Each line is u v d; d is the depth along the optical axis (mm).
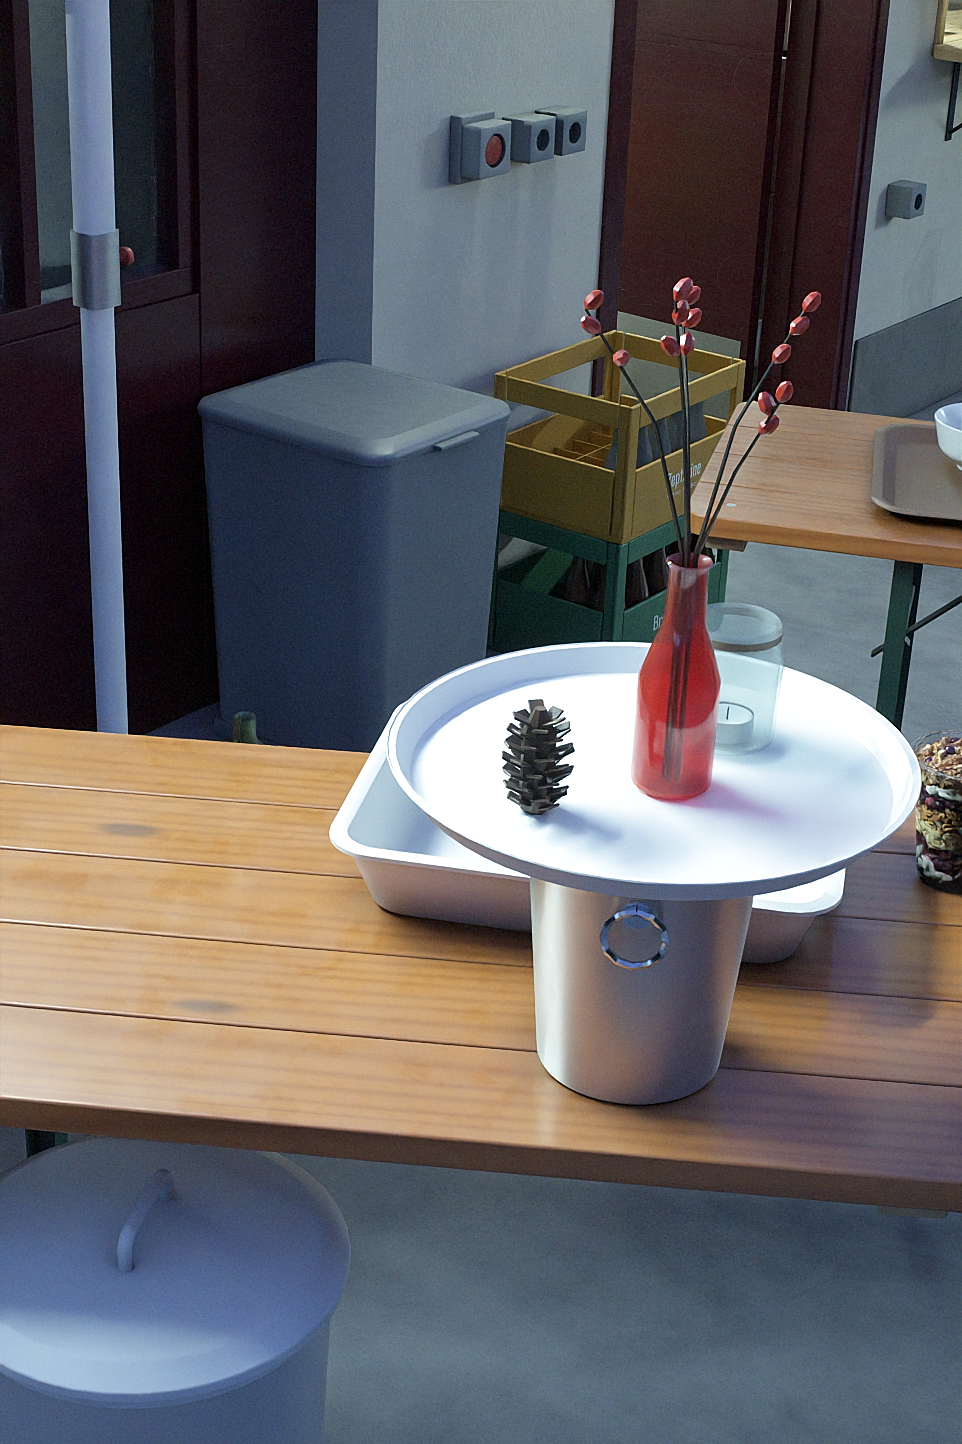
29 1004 1711
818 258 5188
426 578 3589
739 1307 2567
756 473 2896
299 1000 1730
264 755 2109
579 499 3982
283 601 3626
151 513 3705
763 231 5222
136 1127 1599
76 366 3465
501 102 3920
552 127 3951
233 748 2120
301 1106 1604
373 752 1957
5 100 3234
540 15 3936
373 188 3713
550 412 4343
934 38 5187
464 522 3624
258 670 3726
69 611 3617
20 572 3501
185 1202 1763
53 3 3364
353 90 3670
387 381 3701
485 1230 2678
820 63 5017
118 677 3159
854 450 2997
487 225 3996
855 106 4999
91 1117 1599
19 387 3382
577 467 3961
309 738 3708
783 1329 2535
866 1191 1561
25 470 3444
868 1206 2745
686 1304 2569
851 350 5295
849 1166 1563
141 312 3545
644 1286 2595
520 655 1710
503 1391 2428
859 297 5269
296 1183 1801
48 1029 1681
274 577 3618
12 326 3345
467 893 1811
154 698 3851
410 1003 1732
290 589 3605
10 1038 1668
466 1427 2376
